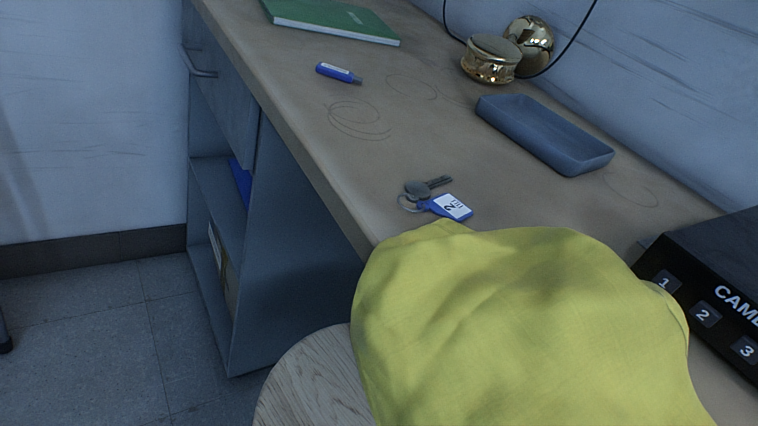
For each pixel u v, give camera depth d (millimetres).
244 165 607
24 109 800
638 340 251
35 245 971
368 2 884
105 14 768
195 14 712
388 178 384
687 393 263
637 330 251
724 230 381
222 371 971
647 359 254
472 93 635
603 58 675
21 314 941
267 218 680
